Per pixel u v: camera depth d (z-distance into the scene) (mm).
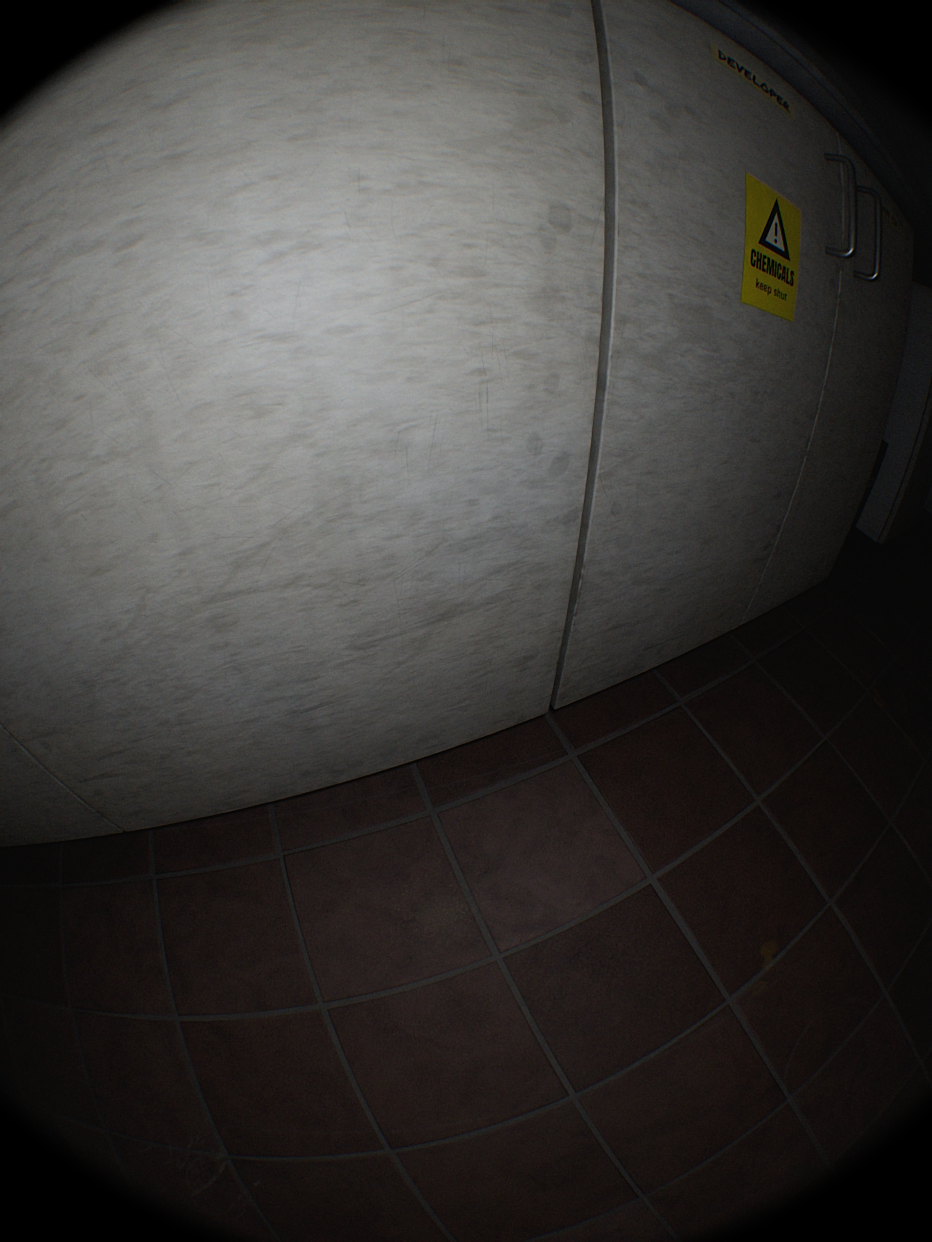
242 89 66
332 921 399
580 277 204
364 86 88
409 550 289
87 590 203
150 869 411
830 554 627
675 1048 254
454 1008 325
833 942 295
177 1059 215
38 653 204
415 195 146
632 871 438
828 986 249
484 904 421
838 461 447
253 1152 135
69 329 114
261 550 245
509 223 170
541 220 173
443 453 254
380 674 352
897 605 781
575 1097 228
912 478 681
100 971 272
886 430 688
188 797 358
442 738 449
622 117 124
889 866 342
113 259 105
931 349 447
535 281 199
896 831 380
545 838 482
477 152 135
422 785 544
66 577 190
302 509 240
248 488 218
